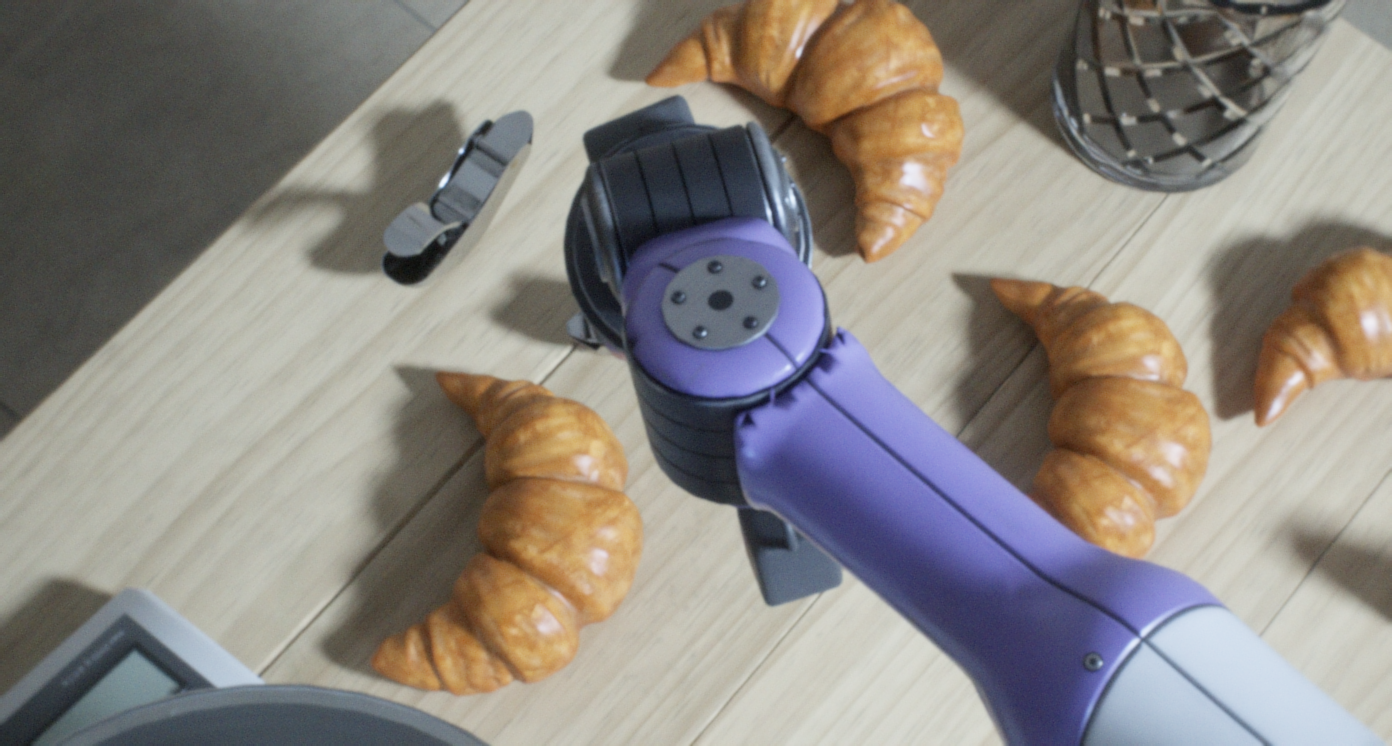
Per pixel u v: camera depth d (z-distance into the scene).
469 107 1.087
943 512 0.573
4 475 1.005
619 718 0.989
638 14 1.112
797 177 1.088
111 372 1.026
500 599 0.954
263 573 0.999
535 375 1.042
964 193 1.093
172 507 1.006
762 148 0.634
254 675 0.930
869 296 1.069
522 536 0.961
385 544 1.010
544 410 0.987
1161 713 0.540
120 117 2.030
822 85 1.057
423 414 1.031
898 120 1.050
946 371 1.059
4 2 2.060
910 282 1.074
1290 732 0.537
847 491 0.580
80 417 1.017
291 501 1.011
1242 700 0.540
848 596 1.017
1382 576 1.041
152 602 0.959
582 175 1.079
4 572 0.990
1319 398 1.070
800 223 0.718
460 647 0.963
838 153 1.075
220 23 2.071
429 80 1.090
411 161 1.075
